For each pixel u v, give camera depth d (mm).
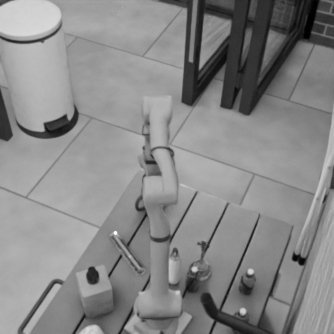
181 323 1417
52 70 2430
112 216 1662
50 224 2305
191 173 2528
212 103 2875
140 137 2683
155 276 1266
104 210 2364
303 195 2454
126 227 1635
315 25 3192
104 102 2857
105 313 1436
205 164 2569
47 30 2277
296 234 2304
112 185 2464
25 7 2373
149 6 3521
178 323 1417
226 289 1499
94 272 1320
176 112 2818
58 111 2616
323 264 1280
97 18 3407
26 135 2671
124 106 2839
